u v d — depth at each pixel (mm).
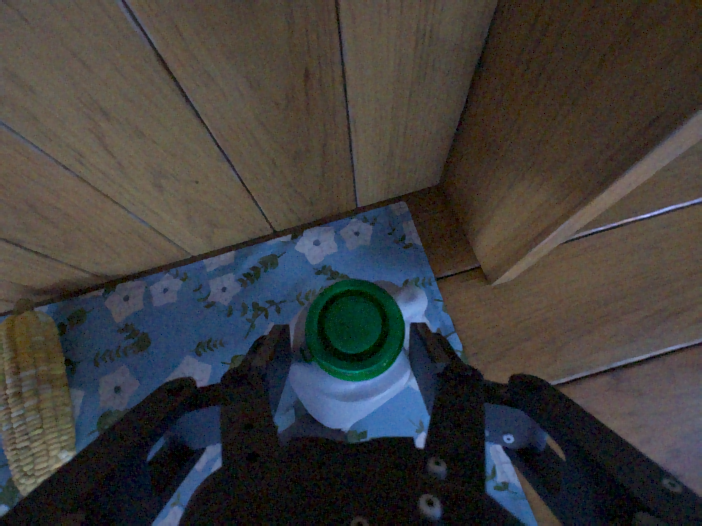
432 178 318
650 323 260
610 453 66
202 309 309
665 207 296
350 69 186
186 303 313
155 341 302
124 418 80
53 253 266
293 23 156
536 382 88
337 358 114
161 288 323
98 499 62
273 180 256
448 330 275
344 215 332
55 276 298
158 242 292
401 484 61
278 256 321
